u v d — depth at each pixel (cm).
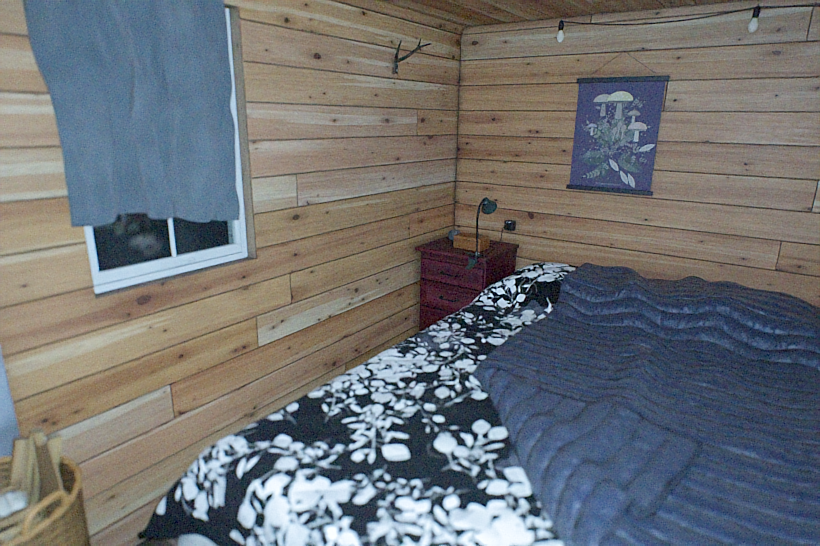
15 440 132.3
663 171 257.8
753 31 221.1
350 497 122.8
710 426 148.1
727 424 149.2
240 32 186.2
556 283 244.4
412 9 254.6
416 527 114.2
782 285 240.2
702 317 205.4
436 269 295.7
